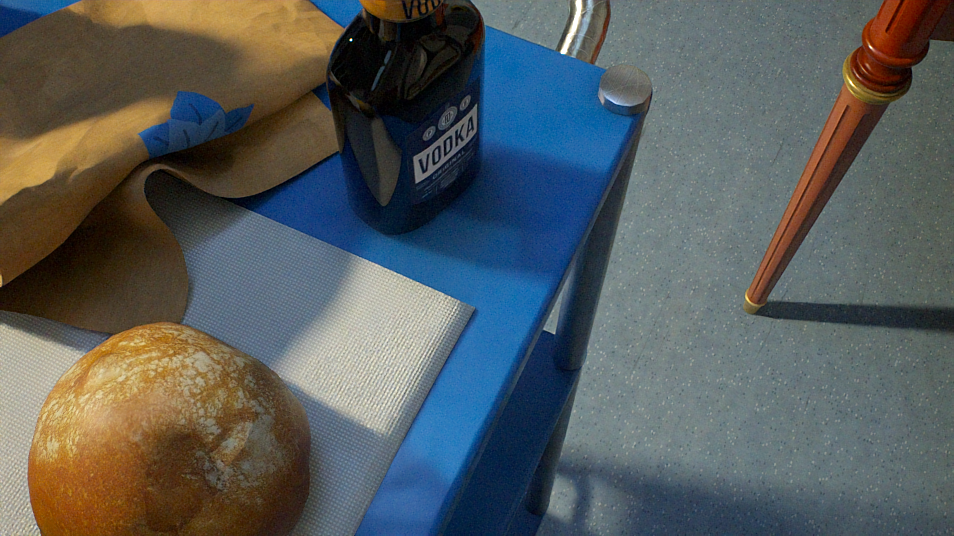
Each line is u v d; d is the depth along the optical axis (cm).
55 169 40.3
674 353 135.7
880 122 153.3
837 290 140.3
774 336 137.0
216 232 45.7
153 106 43.1
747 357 135.6
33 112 46.4
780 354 135.8
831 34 161.0
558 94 49.5
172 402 35.3
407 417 41.8
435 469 40.9
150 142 41.9
